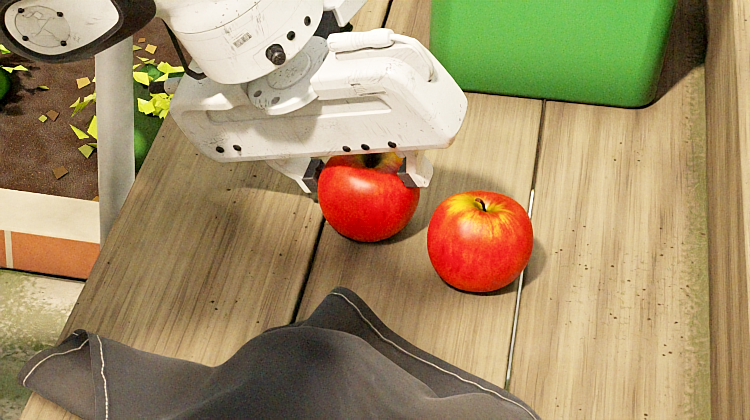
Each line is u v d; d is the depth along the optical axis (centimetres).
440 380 107.3
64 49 104.0
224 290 113.8
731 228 108.6
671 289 117.0
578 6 131.0
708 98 135.0
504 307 114.2
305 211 121.8
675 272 118.7
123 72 202.4
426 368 108.1
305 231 119.9
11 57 293.4
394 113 108.7
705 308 115.5
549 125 133.5
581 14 131.4
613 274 118.0
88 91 286.0
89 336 104.8
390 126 109.9
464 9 132.1
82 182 264.0
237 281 114.7
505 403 105.4
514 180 126.8
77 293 249.6
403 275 116.4
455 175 126.9
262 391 100.1
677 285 117.4
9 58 293.1
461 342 110.9
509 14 132.0
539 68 134.6
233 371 103.0
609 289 116.6
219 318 111.3
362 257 117.8
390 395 98.5
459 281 113.4
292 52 106.1
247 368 101.8
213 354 108.3
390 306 113.5
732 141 114.6
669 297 116.3
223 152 118.7
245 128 115.6
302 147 115.0
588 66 134.0
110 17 102.1
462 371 108.1
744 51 120.0
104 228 214.8
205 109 113.6
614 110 136.0
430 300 114.3
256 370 101.1
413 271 116.8
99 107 205.4
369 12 146.7
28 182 263.1
